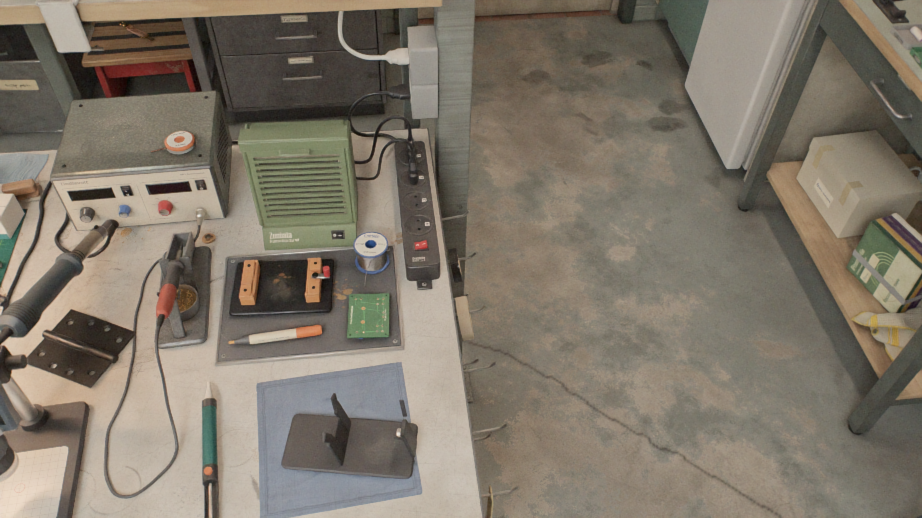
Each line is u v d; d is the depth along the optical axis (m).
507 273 2.353
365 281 1.182
